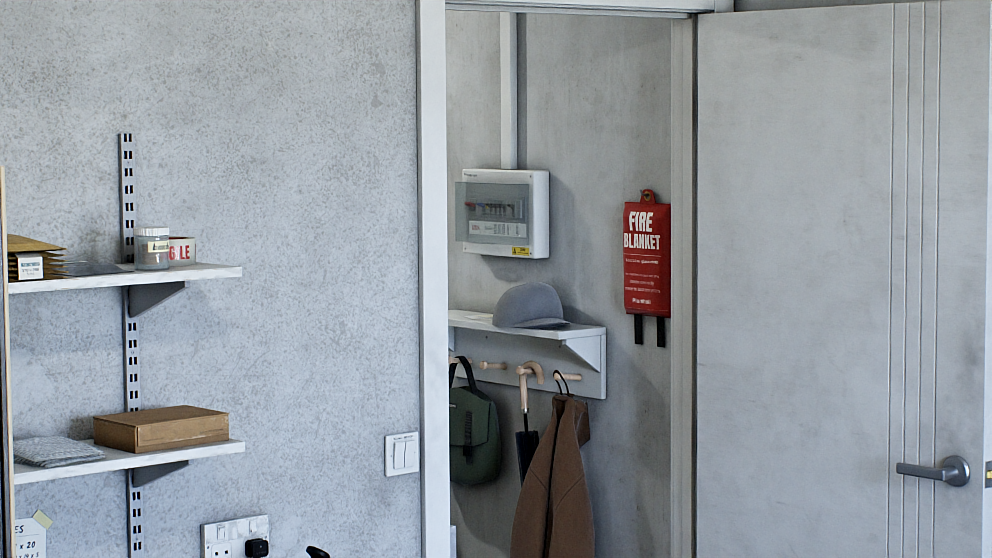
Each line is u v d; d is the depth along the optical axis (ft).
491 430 17.398
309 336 12.660
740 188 14.651
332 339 12.785
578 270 16.683
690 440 15.357
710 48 14.793
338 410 12.855
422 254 13.182
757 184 14.520
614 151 16.254
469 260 17.787
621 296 16.301
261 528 12.440
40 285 10.513
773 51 14.318
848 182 13.864
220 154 12.119
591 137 16.455
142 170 11.758
